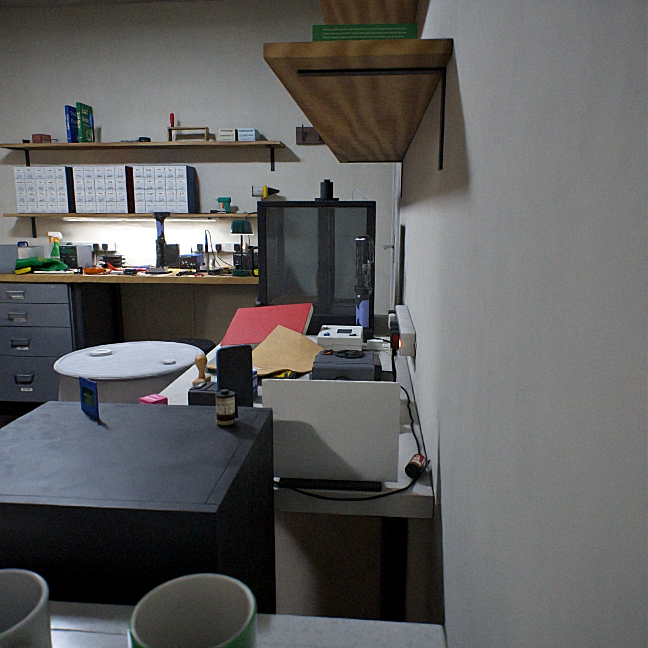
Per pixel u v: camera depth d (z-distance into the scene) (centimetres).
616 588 22.0
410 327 138.4
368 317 189.8
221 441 70.9
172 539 55.0
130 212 357.4
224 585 40.2
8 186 376.1
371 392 86.6
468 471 56.7
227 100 353.7
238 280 312.7
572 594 26.8
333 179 356.9
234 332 175.6
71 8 351.9
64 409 82.5
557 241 29.9
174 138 360.9
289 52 76.6
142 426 75.9
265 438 78.2
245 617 39.1
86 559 56.2
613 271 22.8
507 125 42.1
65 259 355.7
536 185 34.1
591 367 24.9
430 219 101.9
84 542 55.9
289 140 354.9
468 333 58.1
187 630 40.7
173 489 58.5
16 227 380.7
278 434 89.2
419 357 121.8
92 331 351.3
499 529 42.4
